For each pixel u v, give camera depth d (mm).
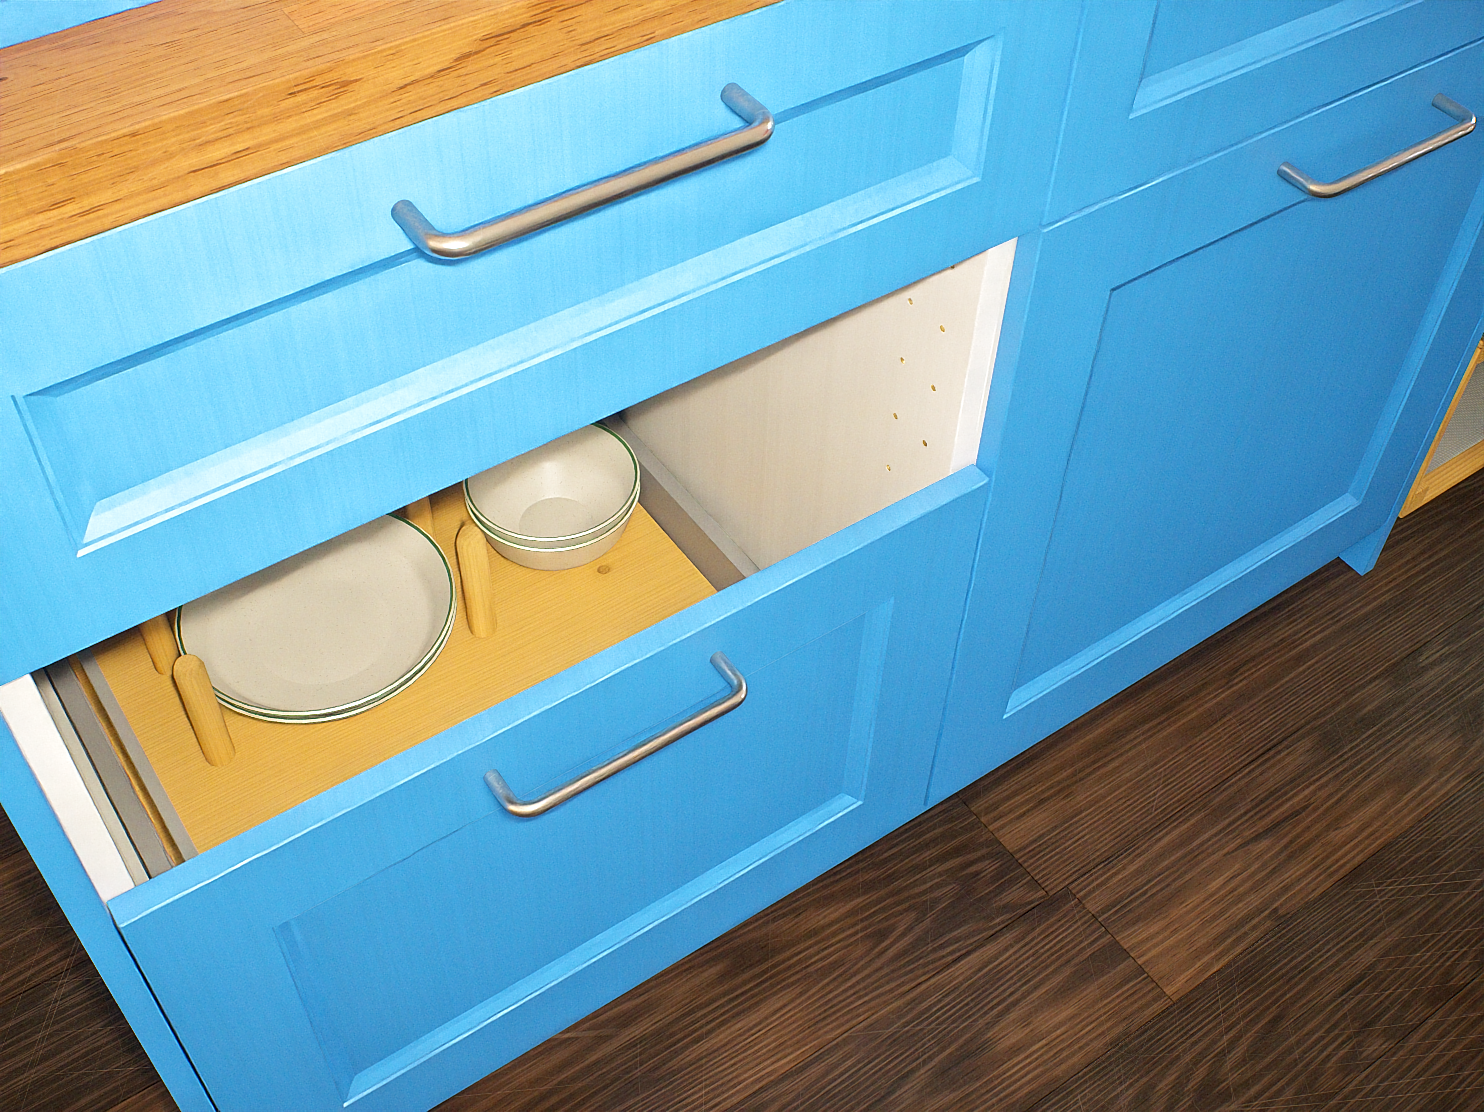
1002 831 1445
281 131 585
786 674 1092
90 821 797
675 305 777
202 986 908
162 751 1282
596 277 746
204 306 618
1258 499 1385
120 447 648
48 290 573
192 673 1190
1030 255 936
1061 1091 1282
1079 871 1419
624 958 1208
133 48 582
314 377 685
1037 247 928
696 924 1244
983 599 1174
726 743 1105
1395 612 1630
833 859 1318
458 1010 1126
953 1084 1284
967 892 1402
